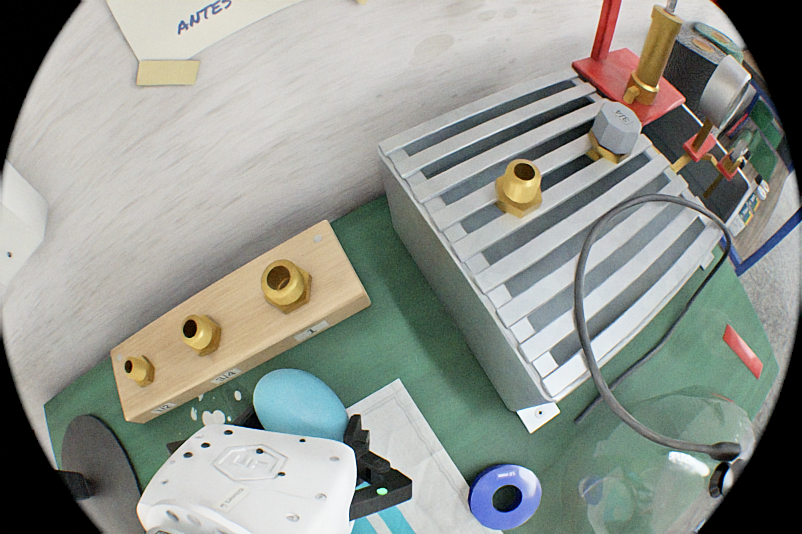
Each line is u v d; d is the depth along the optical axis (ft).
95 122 0.534
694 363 0.847
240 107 0.757
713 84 0.527
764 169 3.705
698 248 0.631
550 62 1.149
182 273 1.079
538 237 0.684
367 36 0.772
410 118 1.085
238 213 1.028
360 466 0.666
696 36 1.188
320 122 0.928
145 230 0.855
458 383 0.937
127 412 0.854
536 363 0.597
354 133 1.024
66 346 0.934
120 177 0.683
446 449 0.863
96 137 0.562
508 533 0.733
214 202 0.940
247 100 0.753
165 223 0.885
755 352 0.797
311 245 1.042
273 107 0.810
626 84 0.851
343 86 0.868
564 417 0.859
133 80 0.532
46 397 1.030
